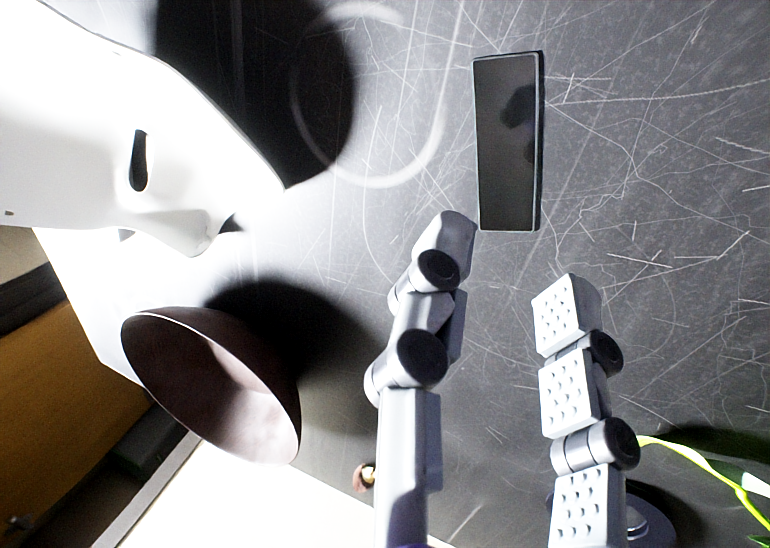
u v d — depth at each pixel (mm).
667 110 141
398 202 209
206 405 395
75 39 172
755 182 145
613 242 178
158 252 322
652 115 144
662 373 206
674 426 223
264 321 320
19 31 179
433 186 196
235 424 392
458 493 359
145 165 268
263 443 376
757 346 179
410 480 69
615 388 224
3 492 1760
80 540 2212
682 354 195
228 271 300
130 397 2255
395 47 166
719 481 234
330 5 166
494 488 331
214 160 236
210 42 197
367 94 183
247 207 254
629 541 288
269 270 281
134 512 1024
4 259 1627
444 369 83
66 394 1827
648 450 241
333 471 434
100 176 248
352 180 212
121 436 2273
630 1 129
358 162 204
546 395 111
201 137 226
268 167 193
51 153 236
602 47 138
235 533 1041
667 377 206
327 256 251
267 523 1074
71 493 2373
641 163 155
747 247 157
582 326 112
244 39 189
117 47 164
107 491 2393
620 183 163
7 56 195
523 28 145
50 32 173
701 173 148
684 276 173
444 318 92
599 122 153
